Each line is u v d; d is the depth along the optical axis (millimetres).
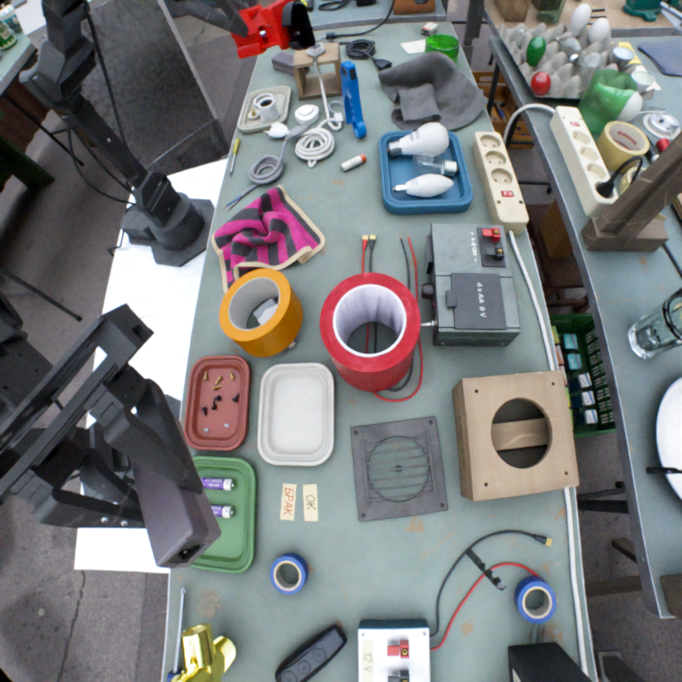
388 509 388
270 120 644
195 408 450
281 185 585
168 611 363
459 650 323
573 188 530
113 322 149
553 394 358
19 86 1915
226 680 331
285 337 442
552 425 346
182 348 700
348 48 722
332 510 396
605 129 517
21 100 1926
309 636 344
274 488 411
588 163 498
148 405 193
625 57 585
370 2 848
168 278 770
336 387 450
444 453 407
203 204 830
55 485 156
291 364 453
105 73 413
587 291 479
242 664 336
